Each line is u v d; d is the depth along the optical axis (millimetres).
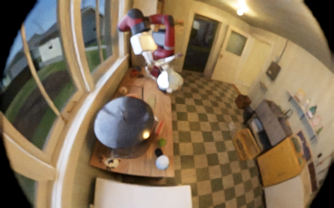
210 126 1985
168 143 725
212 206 945
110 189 425
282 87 1354
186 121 1996
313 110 495
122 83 1114
